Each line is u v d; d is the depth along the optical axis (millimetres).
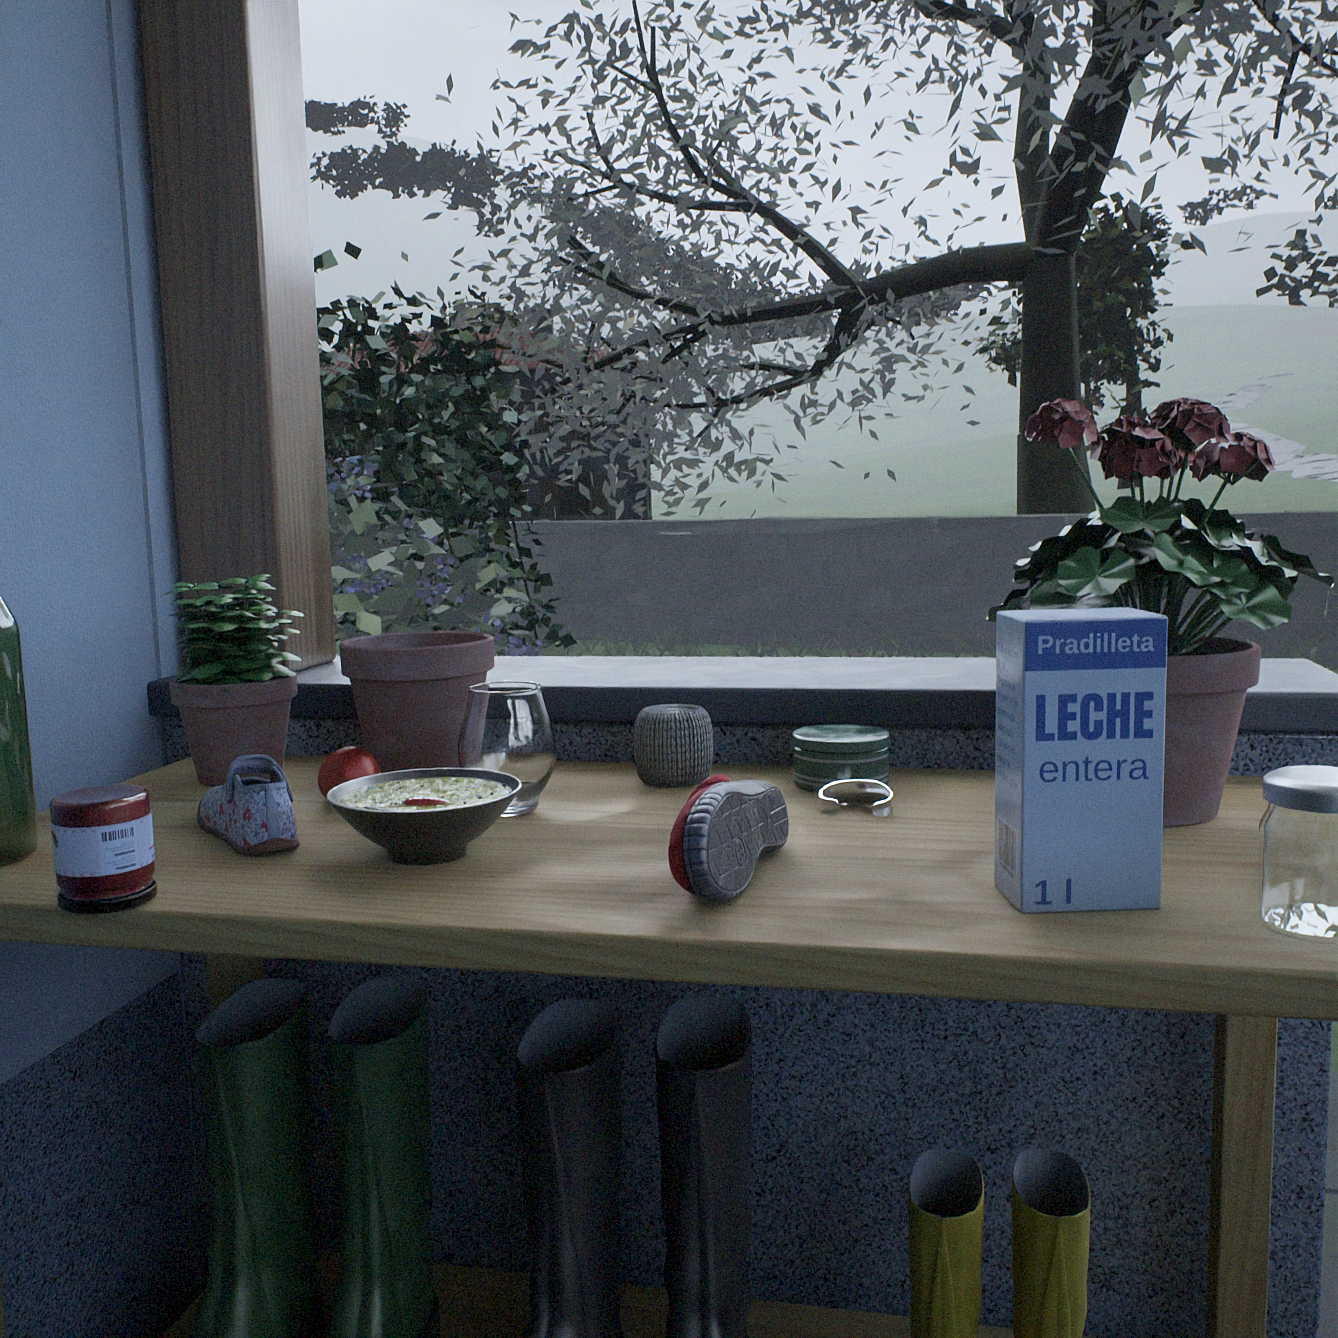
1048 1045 1320
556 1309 1157
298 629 1517
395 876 971
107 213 1402
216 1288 1231
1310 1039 1263
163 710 1473
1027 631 826
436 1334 1316
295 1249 1281
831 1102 1380
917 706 1285
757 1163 1407
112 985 1414
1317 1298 1295
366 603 3837
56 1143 1325
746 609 9349
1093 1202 1331
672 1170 1160
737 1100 1153
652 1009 1411
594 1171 1167
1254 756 1240
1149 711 834
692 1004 1254
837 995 1363
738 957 814
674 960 823
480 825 987
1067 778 839
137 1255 1459
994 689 1270
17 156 1266
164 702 1471
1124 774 839
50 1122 1316
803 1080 1383
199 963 1529
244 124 1417
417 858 996
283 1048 1249
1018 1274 1112
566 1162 1152
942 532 8610
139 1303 1463
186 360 1470
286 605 1490
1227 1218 1219
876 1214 1385
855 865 968
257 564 1483
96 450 1385
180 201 1446
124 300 1431
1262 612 981
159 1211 1500
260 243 1435
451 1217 1499
